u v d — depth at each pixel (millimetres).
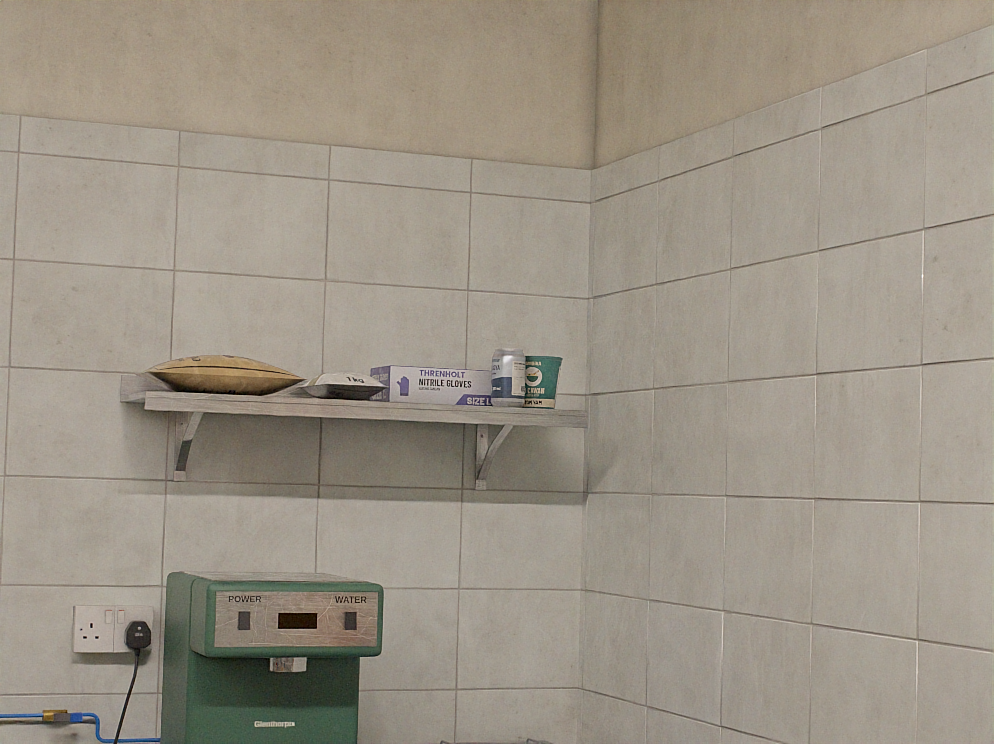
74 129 3586
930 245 2789
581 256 3957
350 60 3804
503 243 3895
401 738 3766
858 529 2935
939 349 2755
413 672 3781
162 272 3635
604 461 3839
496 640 3849
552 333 3926
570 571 3916
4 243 3529
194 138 3670
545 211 3932
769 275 3238
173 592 3480
